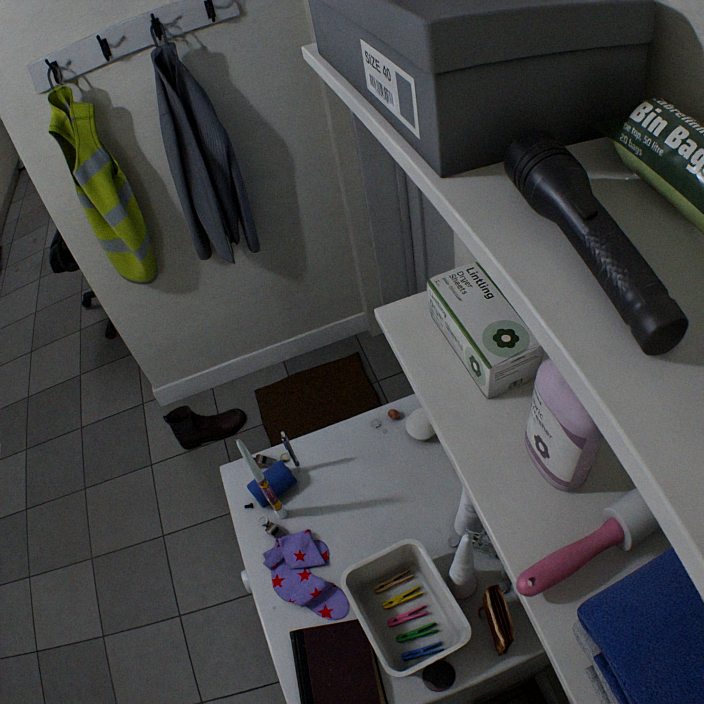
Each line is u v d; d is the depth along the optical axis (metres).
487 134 0.370
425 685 0.839
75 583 1.908
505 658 0.849
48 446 2.343
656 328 0.250
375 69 0.422
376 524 1.045
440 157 0.374
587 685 0.449
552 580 0.494
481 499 0.594
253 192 1.835
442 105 0.343
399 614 0.926
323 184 1.907
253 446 2.205
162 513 2.067
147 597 1.853
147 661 1.697
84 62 1.288
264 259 2.054
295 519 1.074
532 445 0.590
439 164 0.379
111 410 2.421
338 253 2.153
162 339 2.150
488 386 0.649
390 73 0.394
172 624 1.781
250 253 2.013
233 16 1.356
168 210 1.766
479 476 0.612
